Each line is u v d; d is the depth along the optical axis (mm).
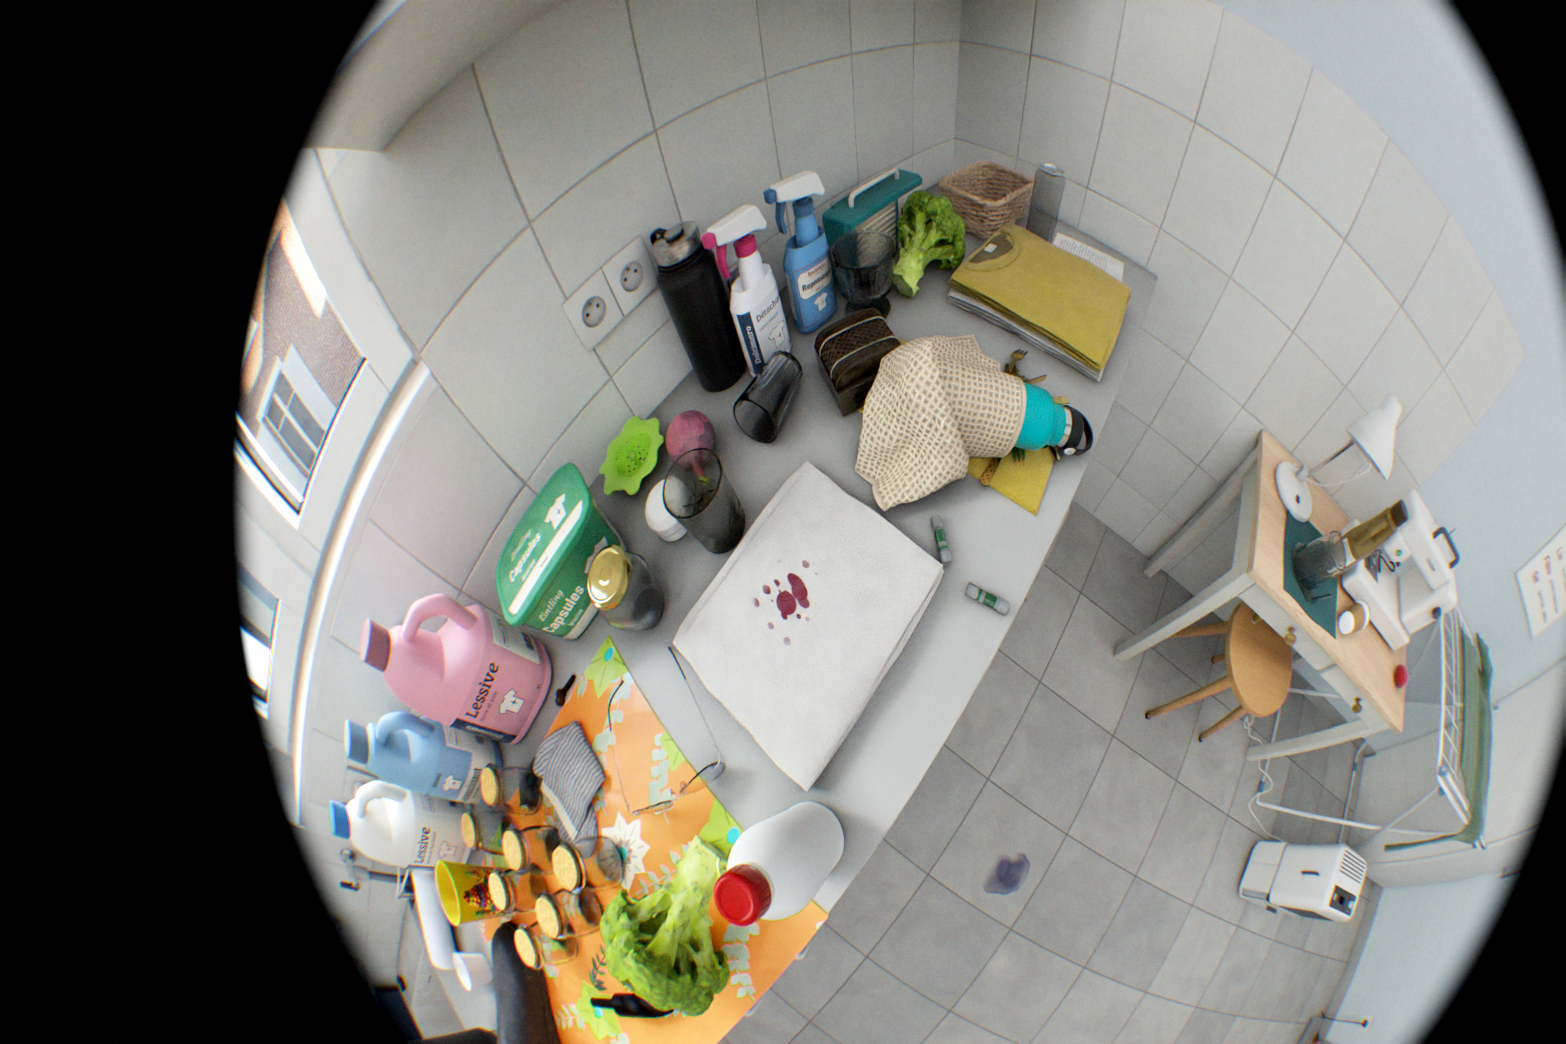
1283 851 705
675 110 343
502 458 344
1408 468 446
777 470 523
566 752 317
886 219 655
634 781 336
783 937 278
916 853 1008
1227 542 1097
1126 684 1230
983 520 494
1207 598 791
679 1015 205
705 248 403
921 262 651
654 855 300
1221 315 725
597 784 314
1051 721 1188
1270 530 657
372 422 152
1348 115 220
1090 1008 702
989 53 652
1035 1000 747
